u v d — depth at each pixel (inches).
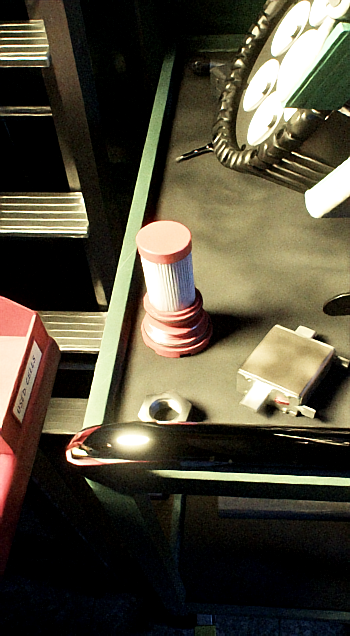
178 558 35.58
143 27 29.01
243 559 35.33
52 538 44.38
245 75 17.50
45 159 36.45
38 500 26.27
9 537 14.78
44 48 23.90
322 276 19.33
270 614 32.89
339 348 17.54
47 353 17.41
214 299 18.94
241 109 17.26
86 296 48.35
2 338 17.39
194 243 20.54
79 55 24.39
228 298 18.93
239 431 9.76
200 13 28.25
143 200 21.20
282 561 35.15
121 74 31.24
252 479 14.56
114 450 9.94
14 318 16.58
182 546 35.96
